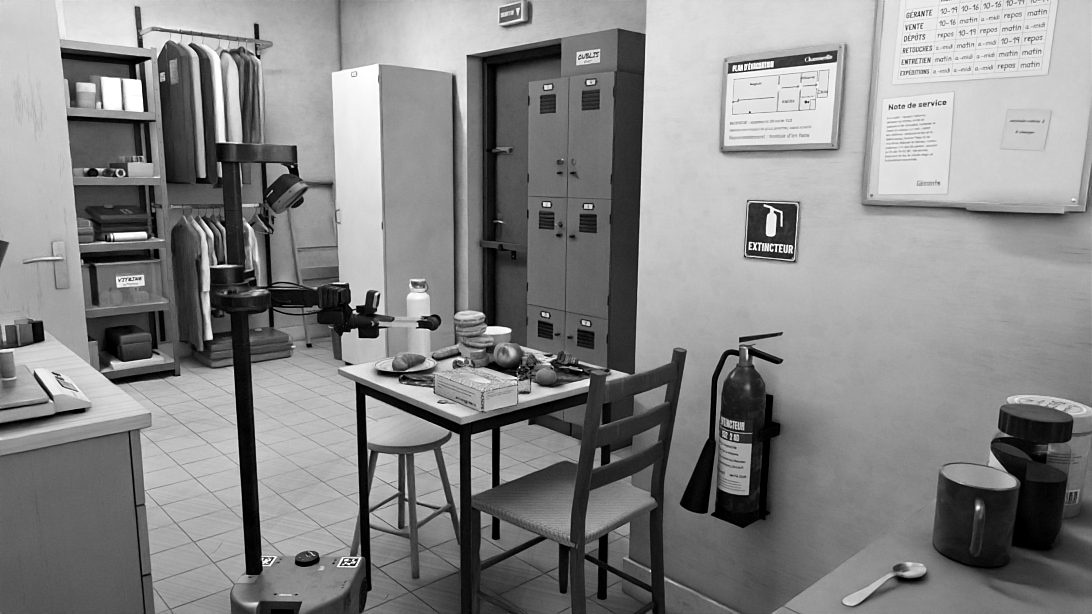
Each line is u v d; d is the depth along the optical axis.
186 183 4.959
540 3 4.327
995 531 0.838
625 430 1.873
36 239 2.615
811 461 1.924
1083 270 1.455
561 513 2.003
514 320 5.123
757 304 1.991
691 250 2.128
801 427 1.935
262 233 5.400
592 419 1.776
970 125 1.564
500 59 4.832
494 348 2.536
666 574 2.328
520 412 2.063
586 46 3.574
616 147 3.446
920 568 0.838
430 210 4.993
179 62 4.772
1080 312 1.466
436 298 5.120
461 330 2.359
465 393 1.953
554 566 2.617
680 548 2.275
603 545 2.383
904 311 1.713
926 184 1.638
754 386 1.898
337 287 2.069
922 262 1.672
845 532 1.877
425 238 4.996
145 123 5.156
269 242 5.850
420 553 2.697
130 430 1.418
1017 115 1.499
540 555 2.693
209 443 3.774
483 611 2.341
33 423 1.362
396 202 4.811
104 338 5.174
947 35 1.576
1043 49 1.455
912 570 0.837
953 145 1.591
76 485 1.376
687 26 2.058
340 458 3.595
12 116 2.525
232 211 2.049
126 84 4.632
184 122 4.830
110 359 4.881
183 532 2.835
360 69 4.758
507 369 2.336
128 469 1.432
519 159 4.909
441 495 3.189
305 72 5.877
